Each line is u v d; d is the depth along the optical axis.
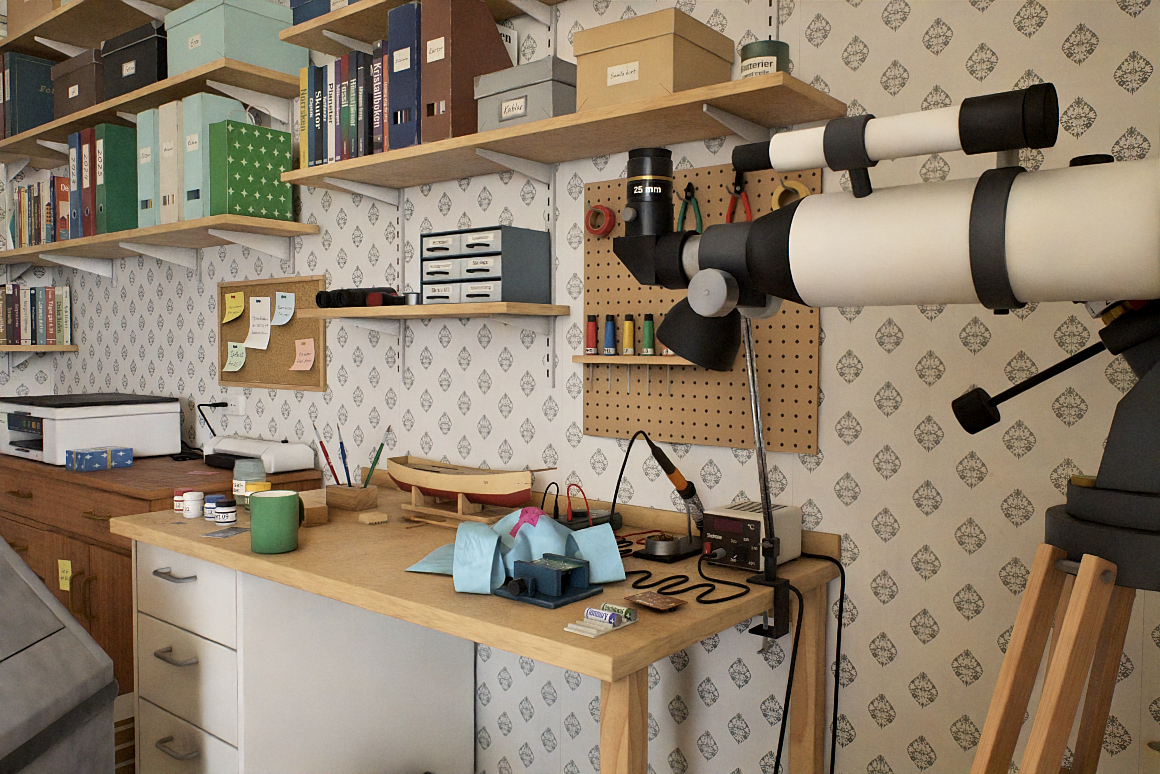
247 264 2.622
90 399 2.572
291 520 1.520
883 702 1.468
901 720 1.450
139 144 2.459
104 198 2.601
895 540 1.448
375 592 1.284
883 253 0.653
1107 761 1.268
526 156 1.788
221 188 2.230
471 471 1.910
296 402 2.487
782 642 1.579
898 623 1.449
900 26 1.419
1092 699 0.905
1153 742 1.164
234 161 2.212
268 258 2.552
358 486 1.947
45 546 2.382
